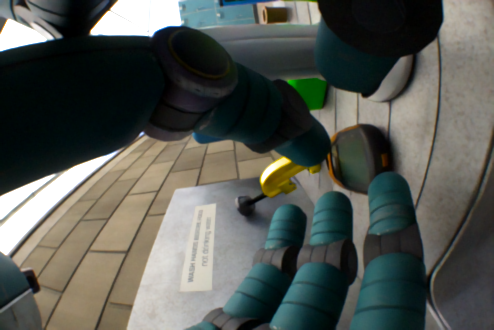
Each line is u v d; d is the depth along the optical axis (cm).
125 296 37.1
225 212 36.4
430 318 7.0
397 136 12.0
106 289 38.3
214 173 98.5
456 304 6.1
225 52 6.7
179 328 16.2
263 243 27.9
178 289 21.5
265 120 7.9
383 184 8.2
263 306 8.2
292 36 9.7
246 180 46.8
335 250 8.1
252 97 7.1
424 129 9.1
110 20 227.3
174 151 143.8
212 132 7.6
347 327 13.6
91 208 79.4
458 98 6.0
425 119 8.9
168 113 6.0
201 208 38.6
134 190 92.3
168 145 162.9
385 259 5.5
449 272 8.0
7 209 58.6
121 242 56.6
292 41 9.6
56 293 33.5
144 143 188.1
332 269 7.4
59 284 36.5
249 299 8.5
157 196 84.3
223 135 8.1
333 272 7.3
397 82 9.8
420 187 9.9
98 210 77.2
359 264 19.0
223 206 38.3
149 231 61.9
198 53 5.1
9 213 57.3
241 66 7.7
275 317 6.5
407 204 6.9
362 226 18.5
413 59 8.5
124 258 50.1
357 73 5.3
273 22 28.2
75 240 57.1
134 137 5.4
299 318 5.7
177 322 16.9
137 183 99.8
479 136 5.1
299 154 10.5
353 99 16.8
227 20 370.8
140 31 357.1
